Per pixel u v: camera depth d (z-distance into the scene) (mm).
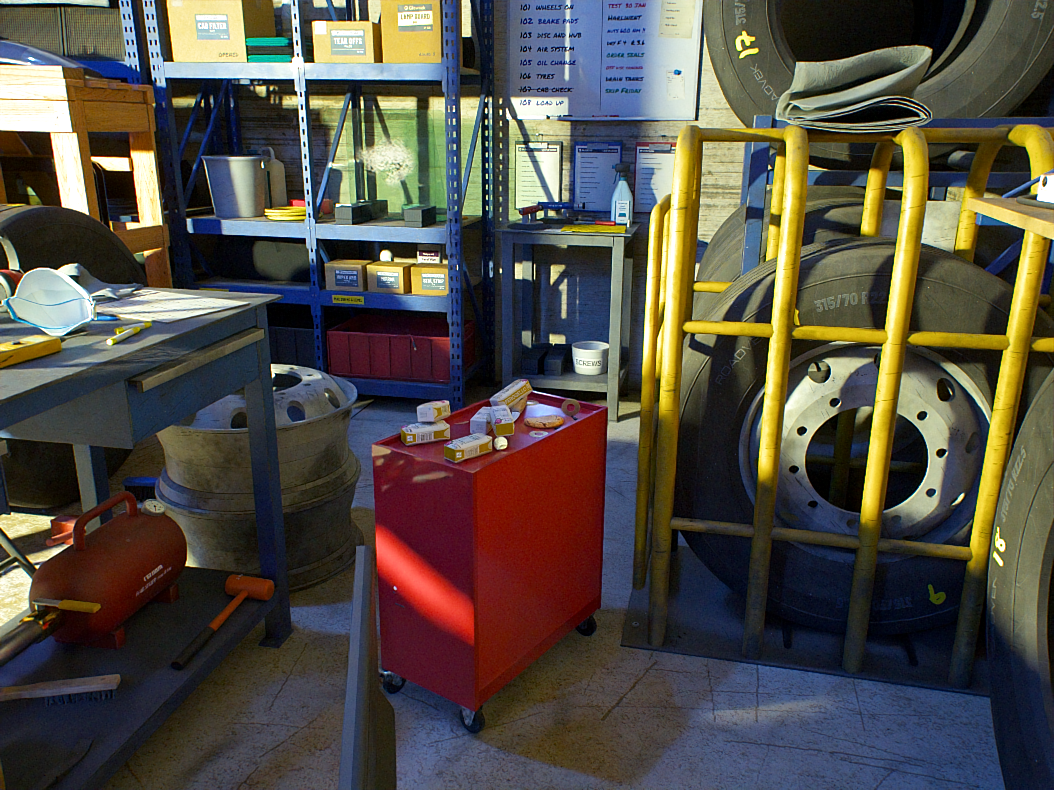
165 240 3958
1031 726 1658
